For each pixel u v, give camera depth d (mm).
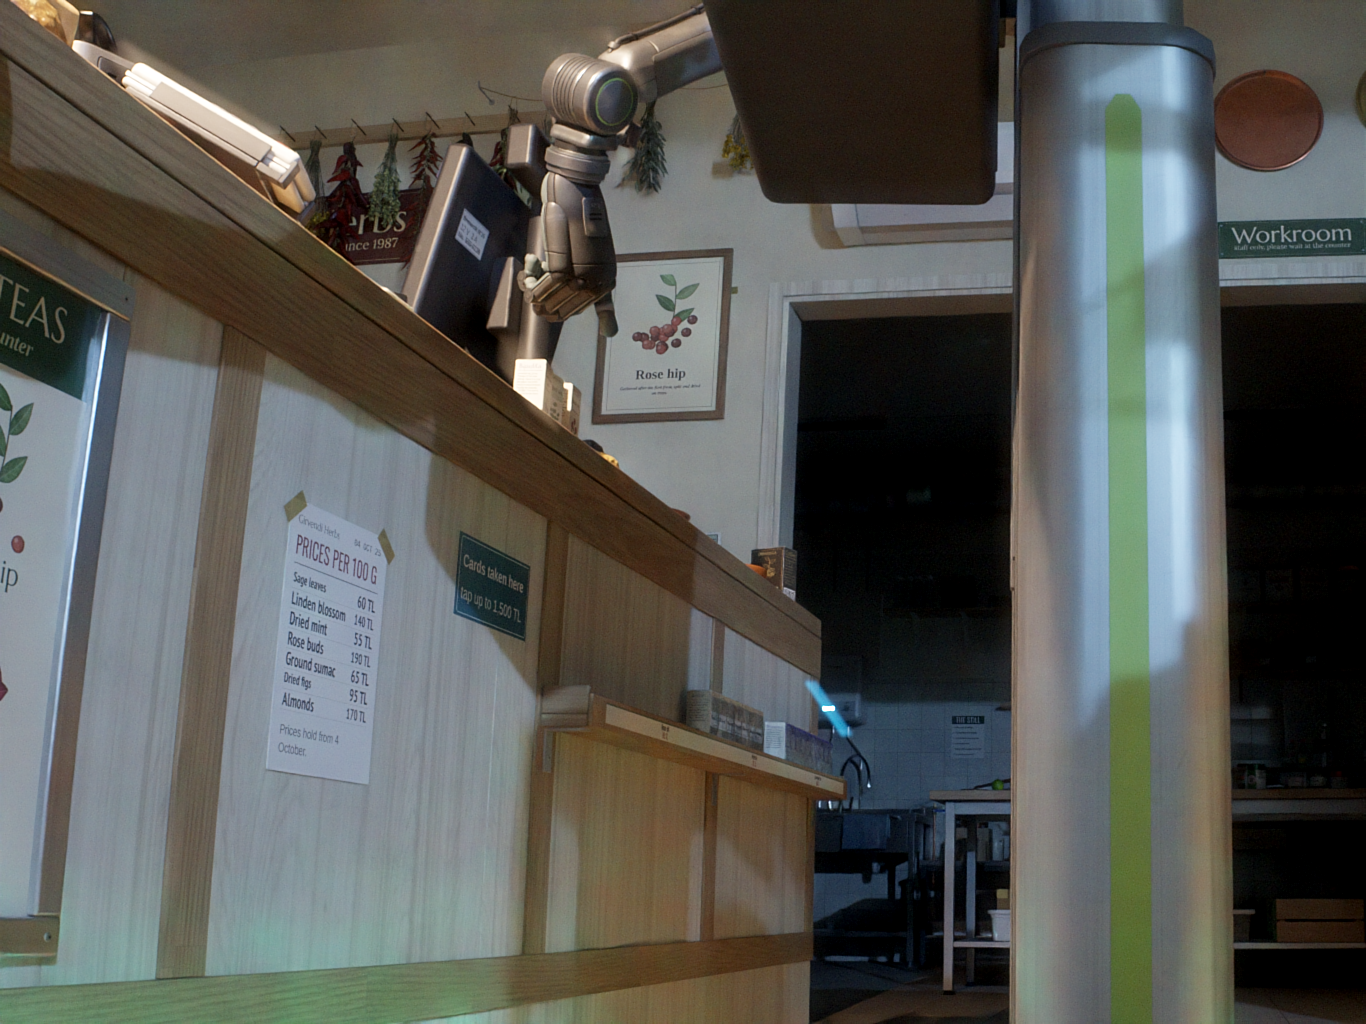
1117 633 832
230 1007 1029
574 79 1481
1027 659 847
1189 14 4655
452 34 4890
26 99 836
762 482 4477
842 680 9611
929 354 7953
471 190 1836
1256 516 9822
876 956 9512
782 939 2508
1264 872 9370
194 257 1004
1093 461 852
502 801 1494
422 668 1338
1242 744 9542
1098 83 899
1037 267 888
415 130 4841
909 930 8889
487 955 1449
